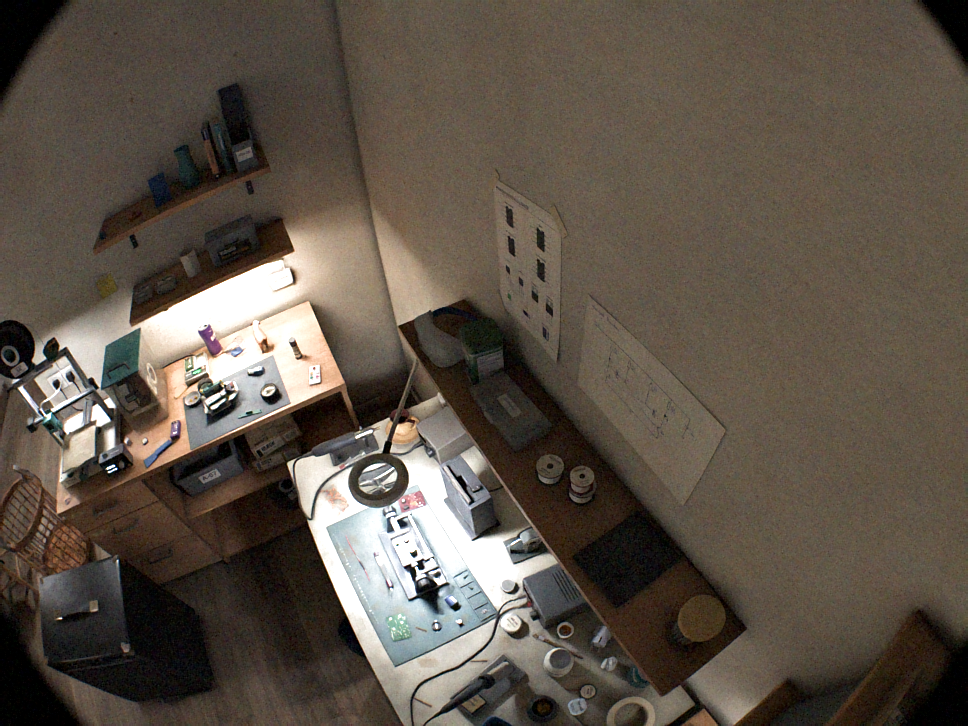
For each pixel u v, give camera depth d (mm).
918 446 323
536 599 1059
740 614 679
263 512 2053
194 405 1583
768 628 615
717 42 363
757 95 358
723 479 627
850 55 252
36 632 1448
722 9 335
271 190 1625
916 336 302
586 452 955
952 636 279
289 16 1252
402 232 1594
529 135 723
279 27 1261
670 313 610
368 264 2043
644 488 839
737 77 366
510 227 908
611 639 1049
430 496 1373
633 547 797
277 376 1671
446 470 1224
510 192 851
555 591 1069
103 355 1572
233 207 1581
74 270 1319
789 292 425
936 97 201
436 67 891
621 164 574
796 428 474
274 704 1481
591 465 934
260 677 1562
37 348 1352
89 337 1493
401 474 1033
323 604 1825
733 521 633
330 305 2065
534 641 1064
